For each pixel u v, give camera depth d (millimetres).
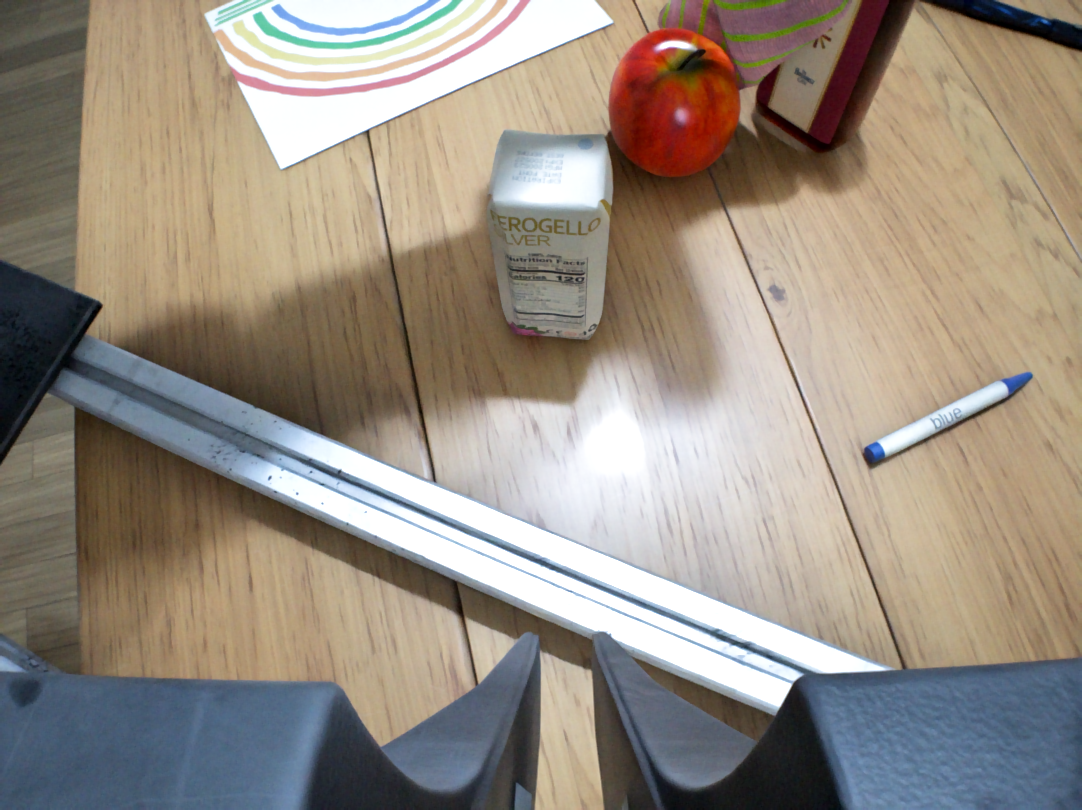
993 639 288
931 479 314
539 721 129
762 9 291
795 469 318
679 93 322
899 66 398
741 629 267
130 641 305
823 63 329
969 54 400
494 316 352
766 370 336
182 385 313
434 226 372
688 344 342
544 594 275
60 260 1289
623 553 309
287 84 411
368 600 307
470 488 323
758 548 307
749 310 347
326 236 373
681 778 59
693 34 336
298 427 304
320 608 307
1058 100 386
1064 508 306
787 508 313
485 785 67
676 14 367
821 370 334
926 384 329
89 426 342
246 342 354
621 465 323
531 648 124
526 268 284
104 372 323
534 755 118
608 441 327
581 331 329
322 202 381
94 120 413
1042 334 336
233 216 381
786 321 344
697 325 345
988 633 289
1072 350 332
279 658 300
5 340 319
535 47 411
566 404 334
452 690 293
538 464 325
